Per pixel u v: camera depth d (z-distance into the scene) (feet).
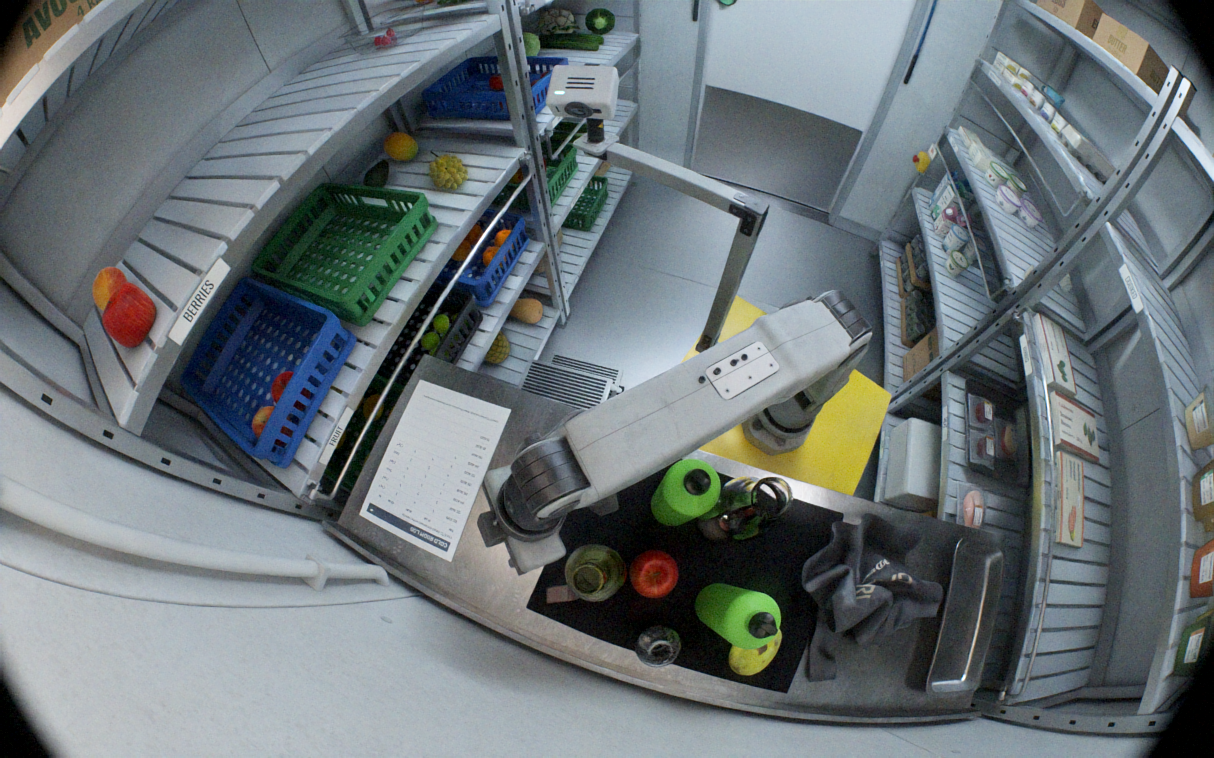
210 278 1.116
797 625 1.738
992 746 0.668
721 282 2.287
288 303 2.240
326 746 0.433
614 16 4.407
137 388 0.862
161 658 0.309
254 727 0.349
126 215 1.251
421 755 0.570
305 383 1.958
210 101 1.550
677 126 6.389
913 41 3.276
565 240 6.064
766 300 6.039
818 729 1.311
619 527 2.064
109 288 0.934
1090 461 1.571
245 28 1.469
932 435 3.845
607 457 0.998
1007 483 2.737
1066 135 1.544
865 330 1.199
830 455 2.804
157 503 0.812
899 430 4.179
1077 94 1.739
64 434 0.510
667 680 1.659
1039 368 2.011
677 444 1.006
